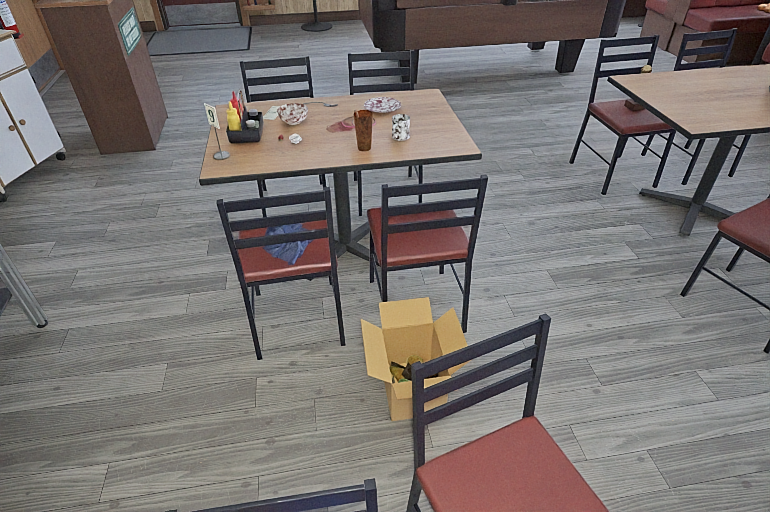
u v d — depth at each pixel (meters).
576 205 3.179
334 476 1.834
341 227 2.718
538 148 3.770
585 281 2.632
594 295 2.550
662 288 2.586
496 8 4.176
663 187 3.334
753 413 2.020
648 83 2.766
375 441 1.940
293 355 2.269
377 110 2.507
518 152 3.724
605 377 2.161
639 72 3.227
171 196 3.300
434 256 2.087
